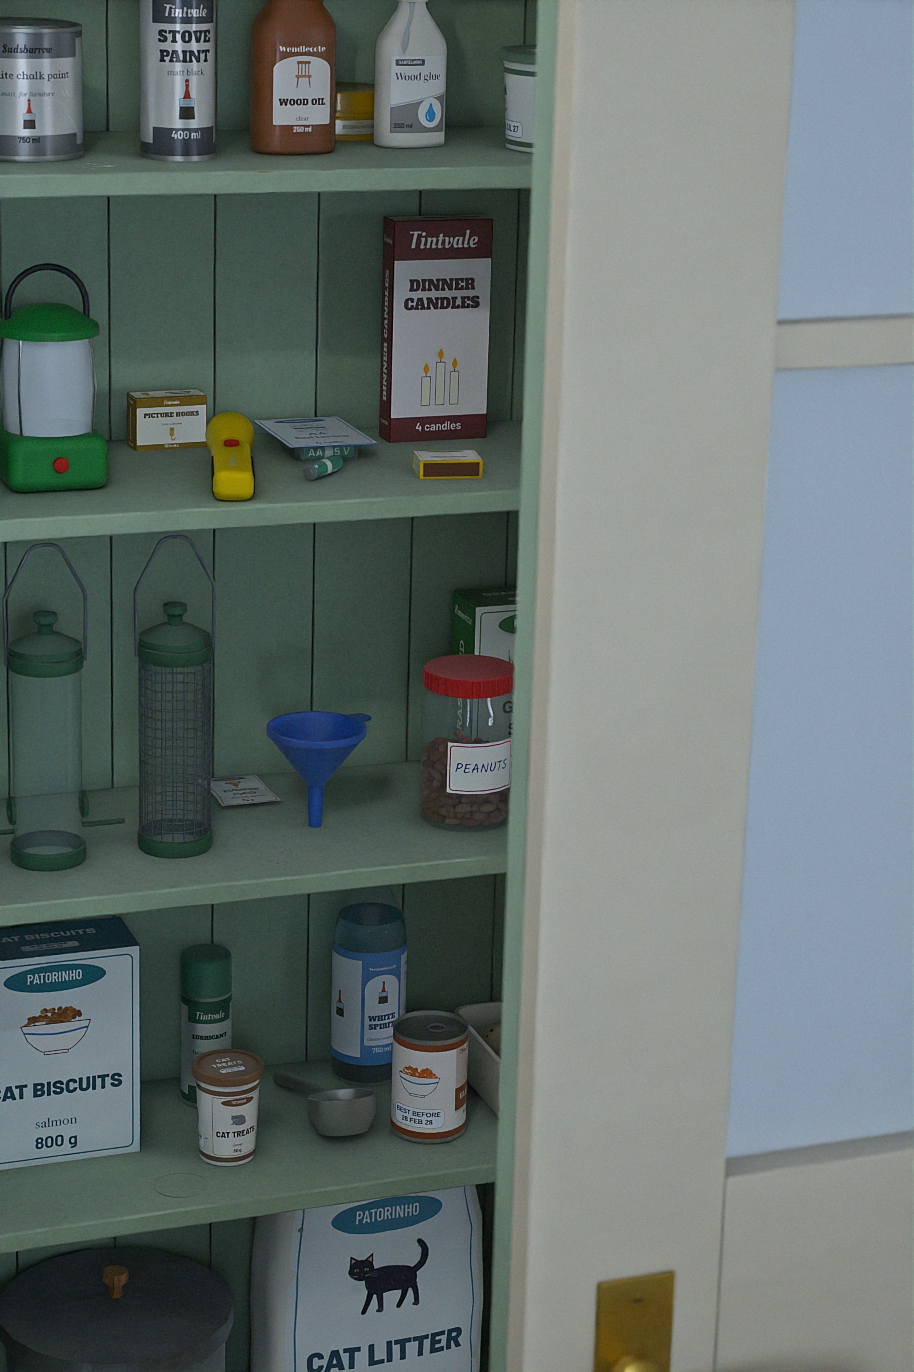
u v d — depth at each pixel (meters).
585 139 1.275
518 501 2.674
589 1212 1.437
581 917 1.387
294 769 2.988
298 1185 2.816
